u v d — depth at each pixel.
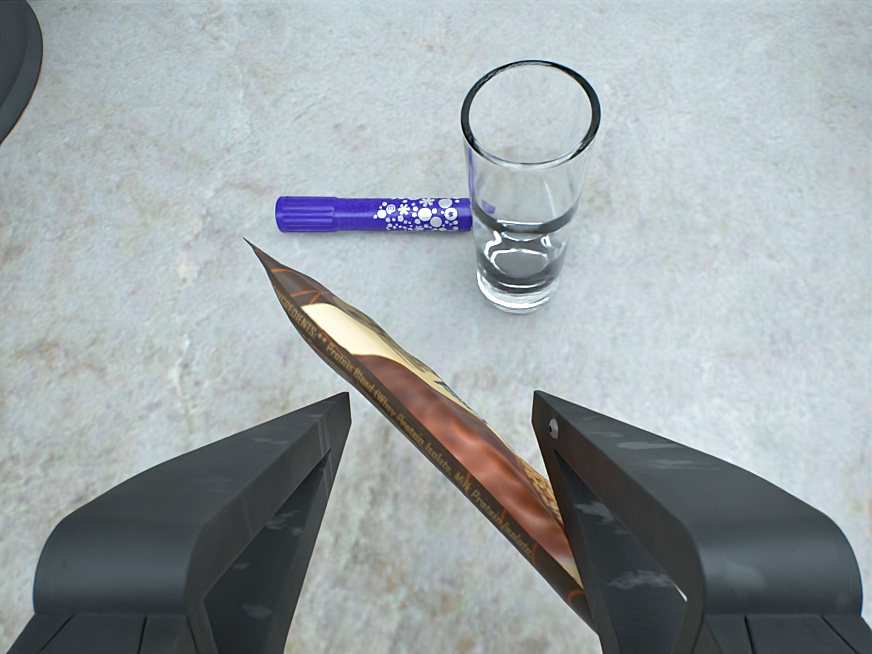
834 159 0.296
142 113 0.367
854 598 0.066
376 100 0.348
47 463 0.284
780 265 0.277
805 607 0.066
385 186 0.323
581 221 0.300
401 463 0.263
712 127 0.312
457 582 0.241
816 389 0.254
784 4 0.339
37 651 0.064
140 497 0.079
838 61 0.319
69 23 0.410
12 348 0.311
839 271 0.273
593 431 0.108
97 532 0.070
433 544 0.248
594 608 0.105
